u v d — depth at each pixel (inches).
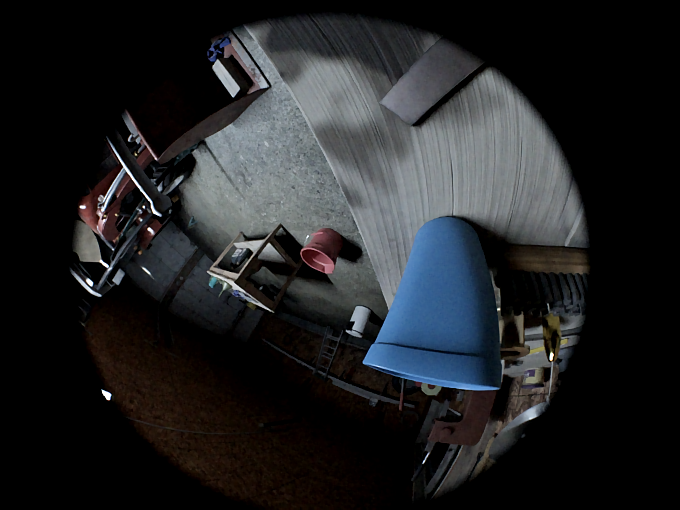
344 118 2.80
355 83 2.02
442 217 3.63
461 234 2.99
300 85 2.30
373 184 4.00
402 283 3.29
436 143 2.44
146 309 107.06
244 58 13.56
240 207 63.13
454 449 24.04
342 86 2.15
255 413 82.41
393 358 2.10
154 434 15.76
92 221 16.12
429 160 2.83
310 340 208.81
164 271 138.64
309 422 105.10
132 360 39.13
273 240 59.68
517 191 2.05
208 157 43.56
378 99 2.18
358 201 4.67
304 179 40.44
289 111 25.28
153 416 23.04
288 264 67.82
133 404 18.98
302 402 152.75
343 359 174.83
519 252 2.68
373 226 5.22
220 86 17.64
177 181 50.32
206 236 119.79
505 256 2.94
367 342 172.89
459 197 3.12
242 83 18.25
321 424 108.86
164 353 74.41
